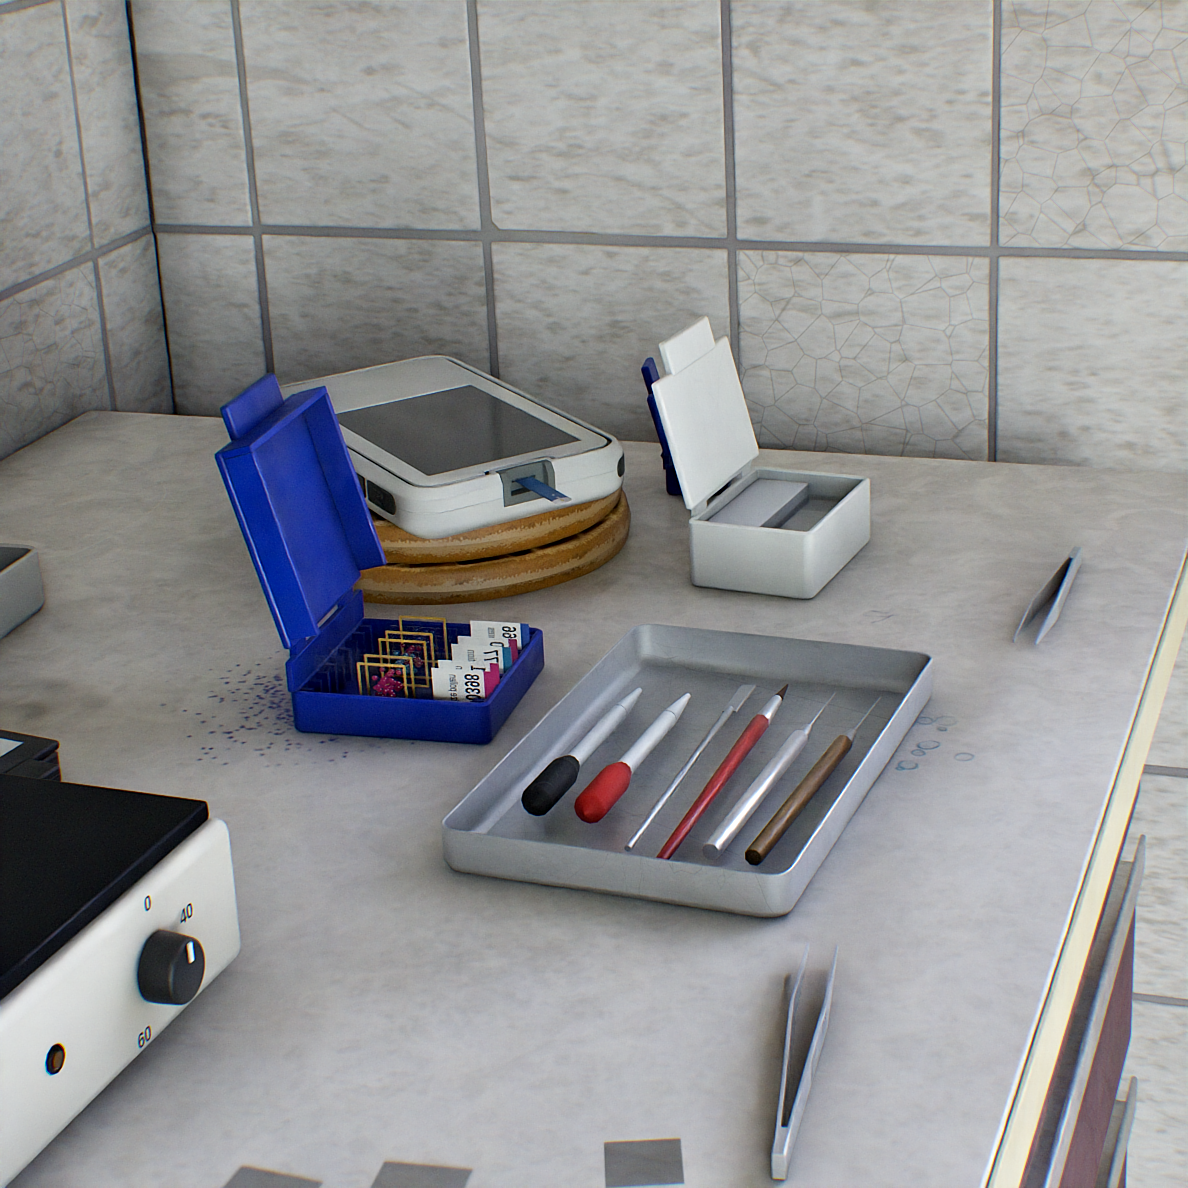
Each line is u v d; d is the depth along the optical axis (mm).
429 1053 742
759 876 803
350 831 888
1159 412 1319
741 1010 757
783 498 1130
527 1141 696
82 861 736
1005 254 1318
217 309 1490
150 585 1141
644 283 1391
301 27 1405
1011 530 1153
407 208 1424
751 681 996
